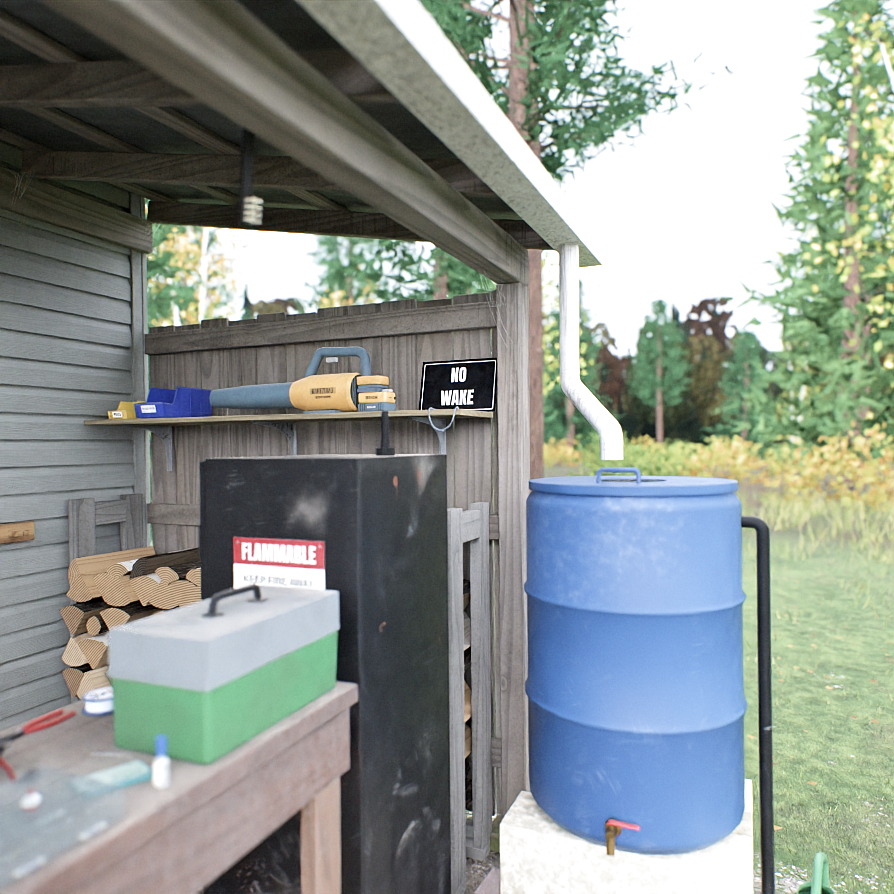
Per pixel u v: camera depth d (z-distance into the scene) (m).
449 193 1.821
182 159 2.291
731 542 1.738
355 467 1.564
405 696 1.772
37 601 2.707
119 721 1.234
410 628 1.799
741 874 1.615
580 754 1.727
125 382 3.073
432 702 1.920
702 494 1.701
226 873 1.722
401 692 1.752
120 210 3.000
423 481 1.875
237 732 1.228
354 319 2.678
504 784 2.424
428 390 2.570
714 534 1.692
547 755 1.812
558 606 1.759
